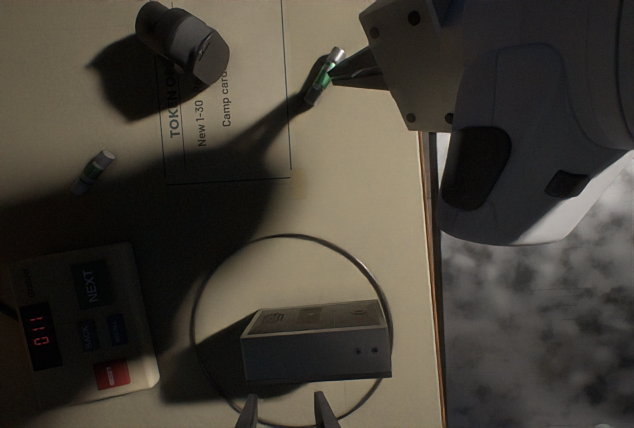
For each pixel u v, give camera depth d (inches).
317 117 11.99
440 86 6.33
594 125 3.82
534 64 3.68
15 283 12.07
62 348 12.33
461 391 18.20
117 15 12.46
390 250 12.10
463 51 4.53
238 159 12.41
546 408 17.79
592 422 17.60
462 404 18.26
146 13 10.60
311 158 12.13
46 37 12.83
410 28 5.95
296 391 12.93
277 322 11.00
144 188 12.91
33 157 13.30
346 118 11.88
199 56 10.12
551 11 3.47
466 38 4.42
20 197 13.51
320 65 11.83
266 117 12.17
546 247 17.13
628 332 17.04
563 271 17.13
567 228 5.47
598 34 3.19
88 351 12.30
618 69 3.19
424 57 6.16
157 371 13.17
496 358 17.86
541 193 4.58
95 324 12.40
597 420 17.56
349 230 12.20
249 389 13.13
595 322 17.17
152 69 12.47
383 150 11.84
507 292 17.52
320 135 12.03
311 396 12.88
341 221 12.21
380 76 8.47
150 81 12.53
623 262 16.79
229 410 13.30
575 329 17.31
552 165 4.31
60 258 12.18
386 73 7.34
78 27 12.66
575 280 17.11
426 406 12.44
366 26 6.82
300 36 11.82
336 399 12.79
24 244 13.66
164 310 13.24
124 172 12.94
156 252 13.08
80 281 12.15
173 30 10.10
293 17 11.79
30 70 13.01
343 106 11.86
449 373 18.19
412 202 11.88
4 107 13.26
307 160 12.15
